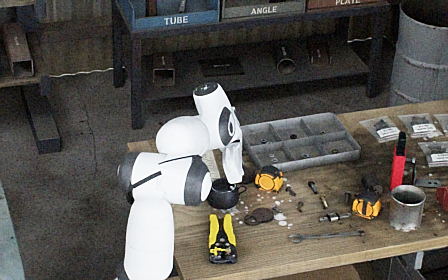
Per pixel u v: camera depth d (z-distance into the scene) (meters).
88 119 5.313
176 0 5.219
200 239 3.204
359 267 4.017
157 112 5.387
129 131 5.237
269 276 3.126
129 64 5.464
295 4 5.144
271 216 3.287
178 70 5.432
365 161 3.570
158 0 5.212
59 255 4.453
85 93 5.513
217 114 2.916
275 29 5.891
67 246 4.503
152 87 5.286
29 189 4.821
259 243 3.198
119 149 5.106
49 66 5.615
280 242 3.205
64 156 5.043
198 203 2.549
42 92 4.894
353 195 3.412
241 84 5.339
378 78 5.741
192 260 3.124
